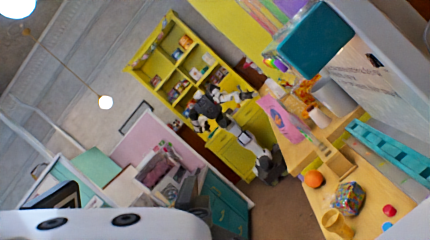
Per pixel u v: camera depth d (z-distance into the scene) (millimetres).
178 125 4672
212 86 3567
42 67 4708
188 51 4098
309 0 505
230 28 2172
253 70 4415
